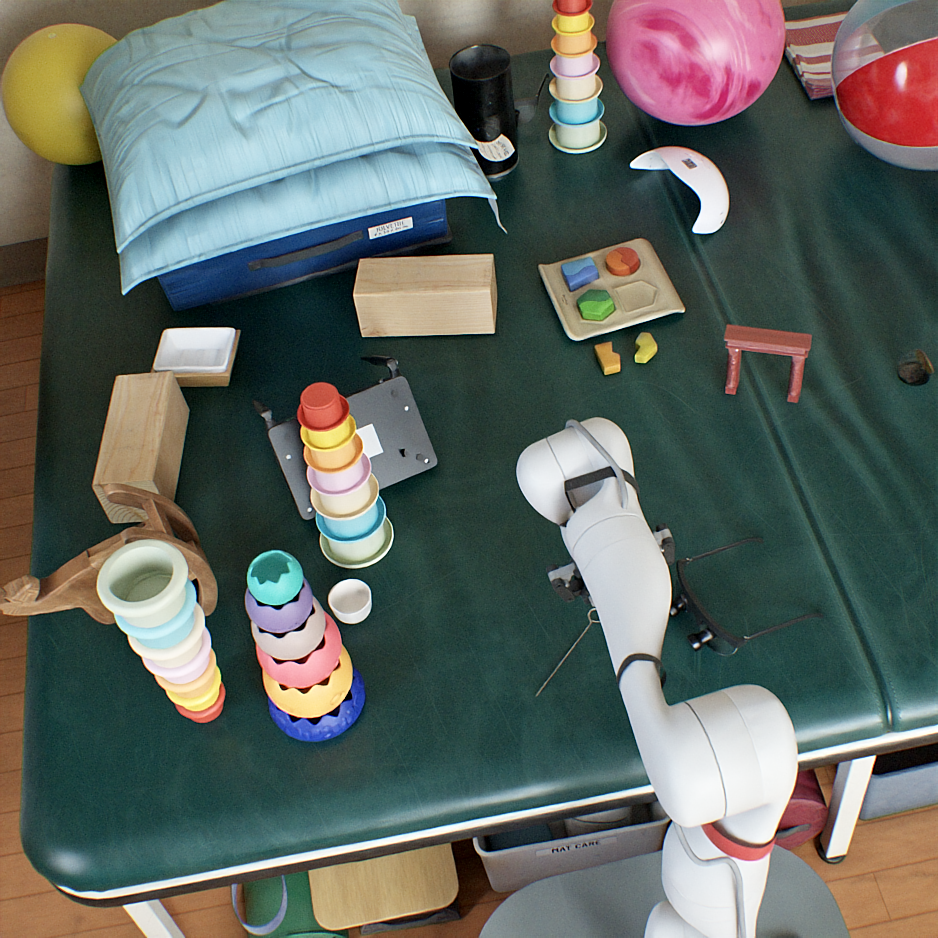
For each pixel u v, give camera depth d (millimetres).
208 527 1879
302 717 1666
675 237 2168
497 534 1824
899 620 1676
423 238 2173
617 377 1985
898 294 2038
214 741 1659
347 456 1674
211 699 1645
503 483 1880
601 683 1661
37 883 2105
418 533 1838
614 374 1989
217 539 1865
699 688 1642
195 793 1616
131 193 1909
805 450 1864
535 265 2158
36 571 1872
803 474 1838
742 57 2149
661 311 2035
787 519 1792
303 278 2179
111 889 1595
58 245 2315
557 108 2295
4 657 2386
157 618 1471
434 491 1882
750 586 1730
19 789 2214
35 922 2063
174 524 1712
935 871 1979
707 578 1744
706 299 2069
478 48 2221
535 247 2185
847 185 2213
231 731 1666
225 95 1930
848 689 1622
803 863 1703
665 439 1902
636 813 2083
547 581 1766
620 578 1112
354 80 1933
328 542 1840
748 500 1820
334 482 1696
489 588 1768
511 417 1956
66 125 2288
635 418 1932
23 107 2283
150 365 2094
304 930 1941
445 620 1745
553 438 1224
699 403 1938
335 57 1948
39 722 1706
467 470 1902
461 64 2231
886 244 2112
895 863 1994
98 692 1722
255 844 1587
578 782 1599
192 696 1617
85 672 1744
